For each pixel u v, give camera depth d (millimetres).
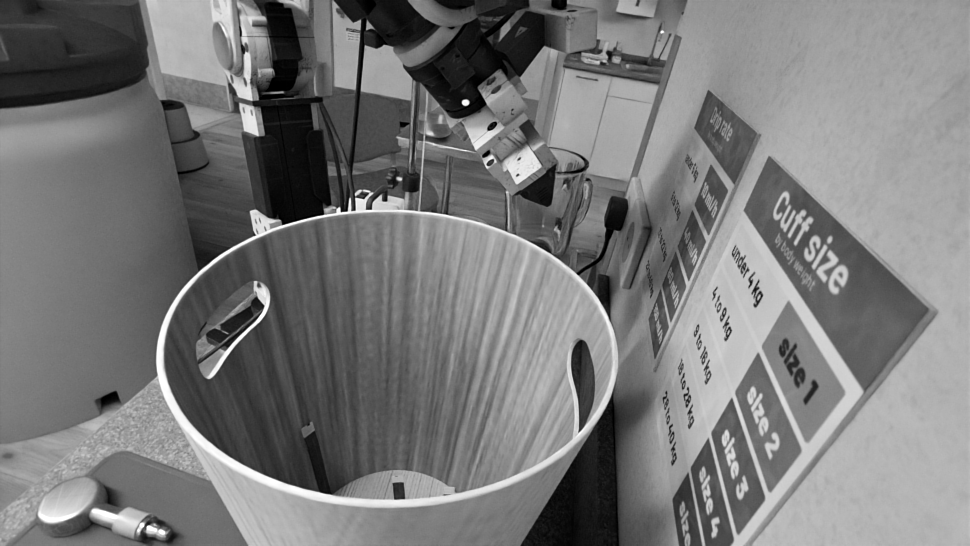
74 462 479
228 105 4309
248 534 238
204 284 284
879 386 151
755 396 219
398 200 1117
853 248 174
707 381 276
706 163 370
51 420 1444
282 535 207
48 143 1161
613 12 3810
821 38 239
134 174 1388
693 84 480
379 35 331
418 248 402
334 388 429
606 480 427
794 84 257
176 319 253
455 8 269
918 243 148
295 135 482
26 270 1225
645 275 488
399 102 4224
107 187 1313
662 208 492
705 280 323
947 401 126
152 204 1481
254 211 517
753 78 319
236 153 3553
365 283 404
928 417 131
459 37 307
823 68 230
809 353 186
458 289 413
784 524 182
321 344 402
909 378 140
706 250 328
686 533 258
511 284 387
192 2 3923
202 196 2906
